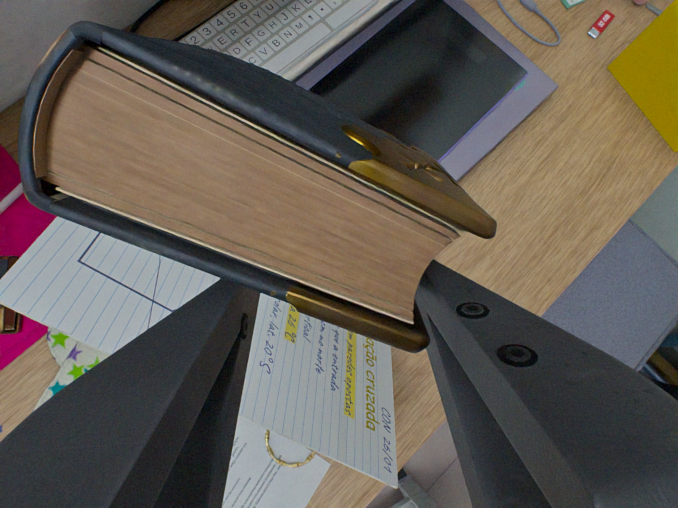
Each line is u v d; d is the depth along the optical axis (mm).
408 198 75
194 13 584
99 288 283
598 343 800
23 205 507
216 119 75
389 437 375
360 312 82
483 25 586
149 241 77
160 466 63
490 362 72
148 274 314
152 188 78
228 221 80
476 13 590
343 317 81
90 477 54
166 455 65
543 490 60
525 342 75
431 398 489
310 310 80
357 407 372
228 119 75
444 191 76
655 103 575
